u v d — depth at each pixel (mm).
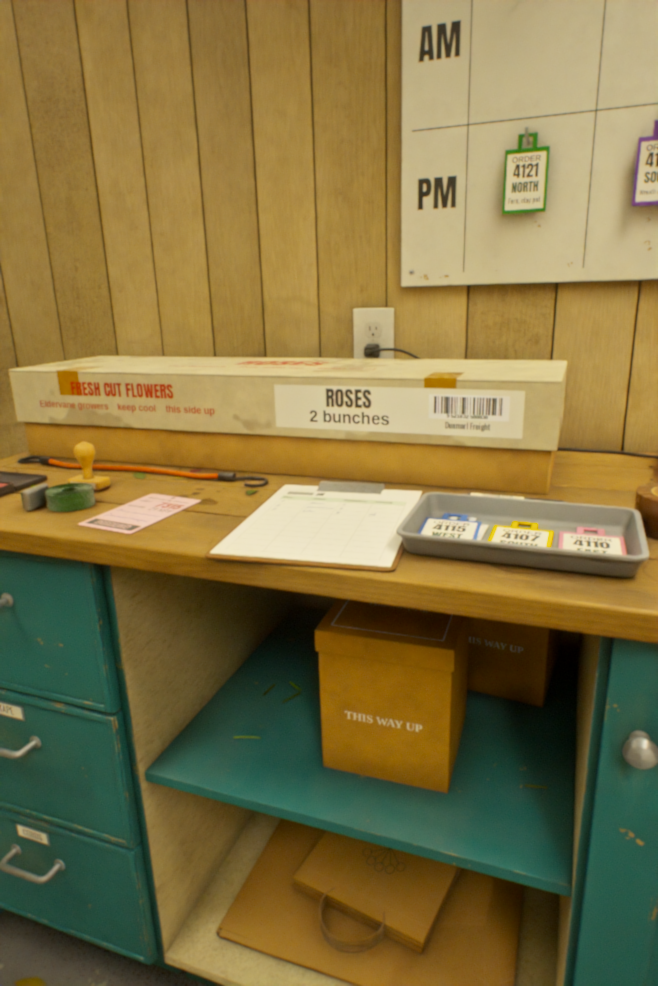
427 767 949
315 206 1272
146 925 1074
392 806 929
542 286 1167
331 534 813
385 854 1251
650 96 1017
